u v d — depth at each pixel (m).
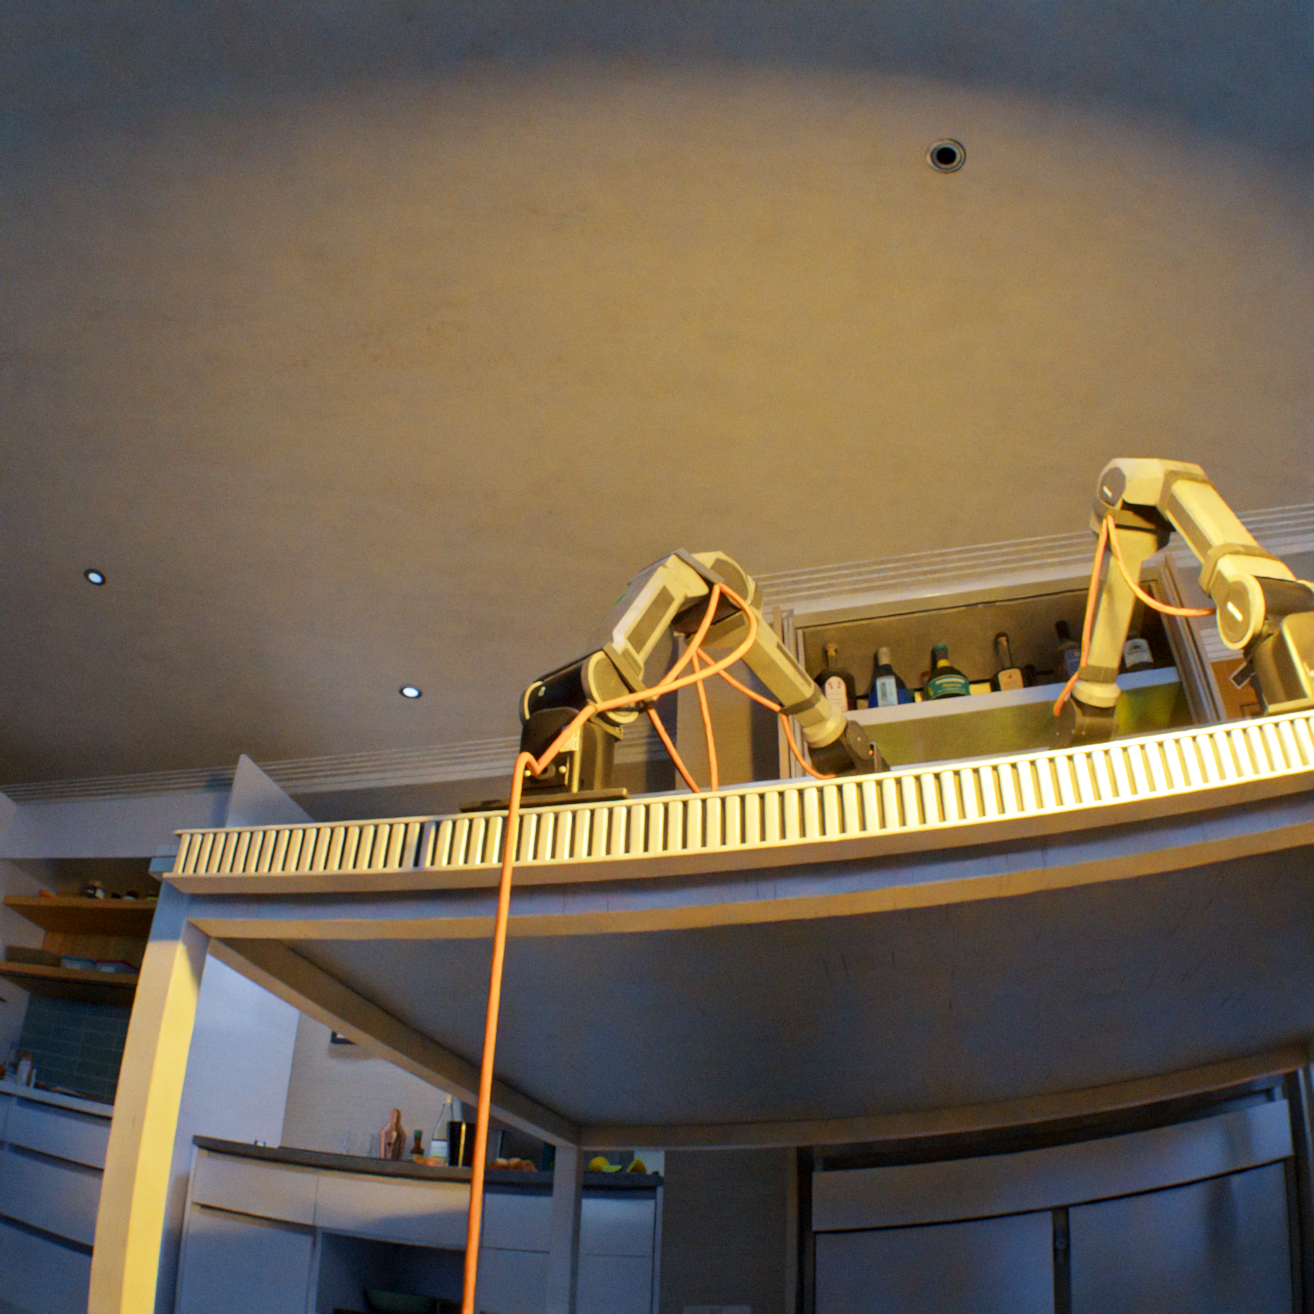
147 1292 0.574
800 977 0.882
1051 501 2.549
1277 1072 1.283
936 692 2.251
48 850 3.516
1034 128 1.708
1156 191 1.777
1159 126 1.650
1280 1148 1.345
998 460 2.448
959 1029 1.038
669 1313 1.819
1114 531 0.947
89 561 2.877
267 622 3.101
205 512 2.698
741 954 0.833
